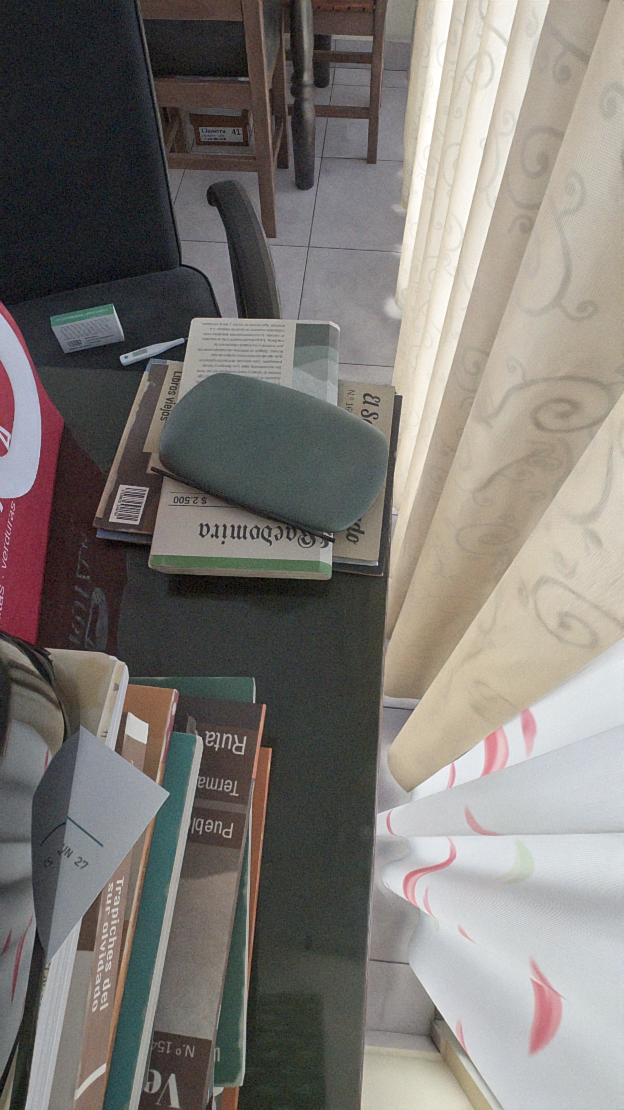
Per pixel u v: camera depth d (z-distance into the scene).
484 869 0.590
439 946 0.854
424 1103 0.746
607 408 0.410
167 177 1.014
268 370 0.590
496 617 0.440
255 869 0.434
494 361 0.418
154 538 0.515
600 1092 0.340
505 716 0.540
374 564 0.532
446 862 0.767
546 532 0.340
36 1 0.812
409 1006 1.032
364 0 1.603
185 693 0.445
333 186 1.953
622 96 0.247
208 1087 0.330
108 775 0.217
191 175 1.988
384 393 0.599
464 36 0.712
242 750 0.406
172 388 0.605
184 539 0.514
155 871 0.333
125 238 1.072
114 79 0.891
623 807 0.208
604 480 0.271
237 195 0.856
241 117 1.959
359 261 1.802
